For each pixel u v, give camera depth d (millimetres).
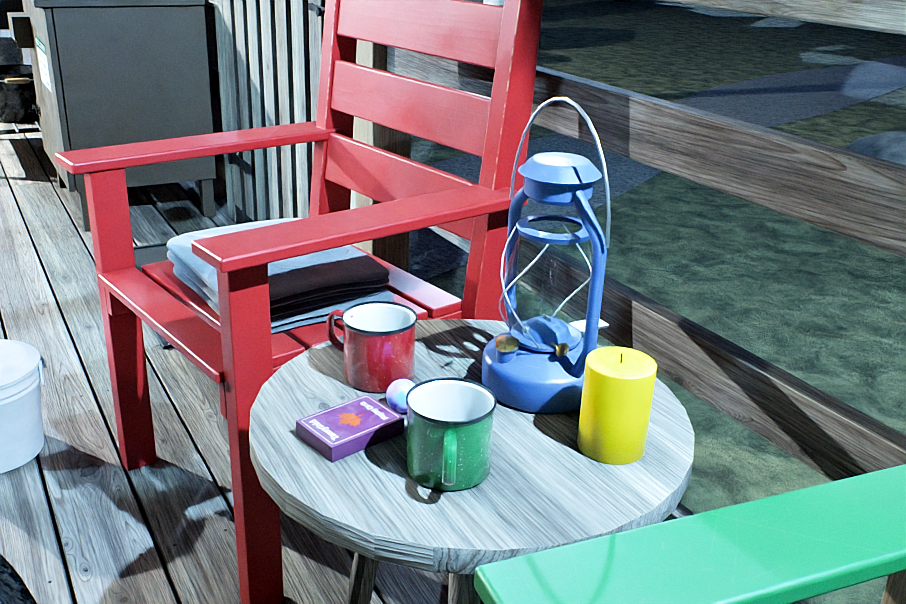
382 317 1061
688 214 3492
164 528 1601
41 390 2032
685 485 904
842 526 663
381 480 858
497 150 1422
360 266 1499
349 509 815
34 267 2704
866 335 2511
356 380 1012
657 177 3981
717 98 5831
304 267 1462
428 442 827
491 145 1431
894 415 2102
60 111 2831
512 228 1033
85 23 2774
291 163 2548
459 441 822
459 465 833
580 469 888
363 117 1695
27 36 3107
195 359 1312
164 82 2953
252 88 2736
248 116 2821
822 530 658
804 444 1135
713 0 1075
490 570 604
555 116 1474
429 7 1515
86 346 2240
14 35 3087
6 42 3815
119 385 1684
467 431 820
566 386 969
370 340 985
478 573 604
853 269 2996
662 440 944
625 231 3272
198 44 2963
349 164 1748
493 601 582
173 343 1367
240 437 1281
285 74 2464
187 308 1464
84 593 1444
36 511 1632
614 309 1424
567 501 839
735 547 636
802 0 968
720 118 1183
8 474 1733
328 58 1750
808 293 2784
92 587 1457
